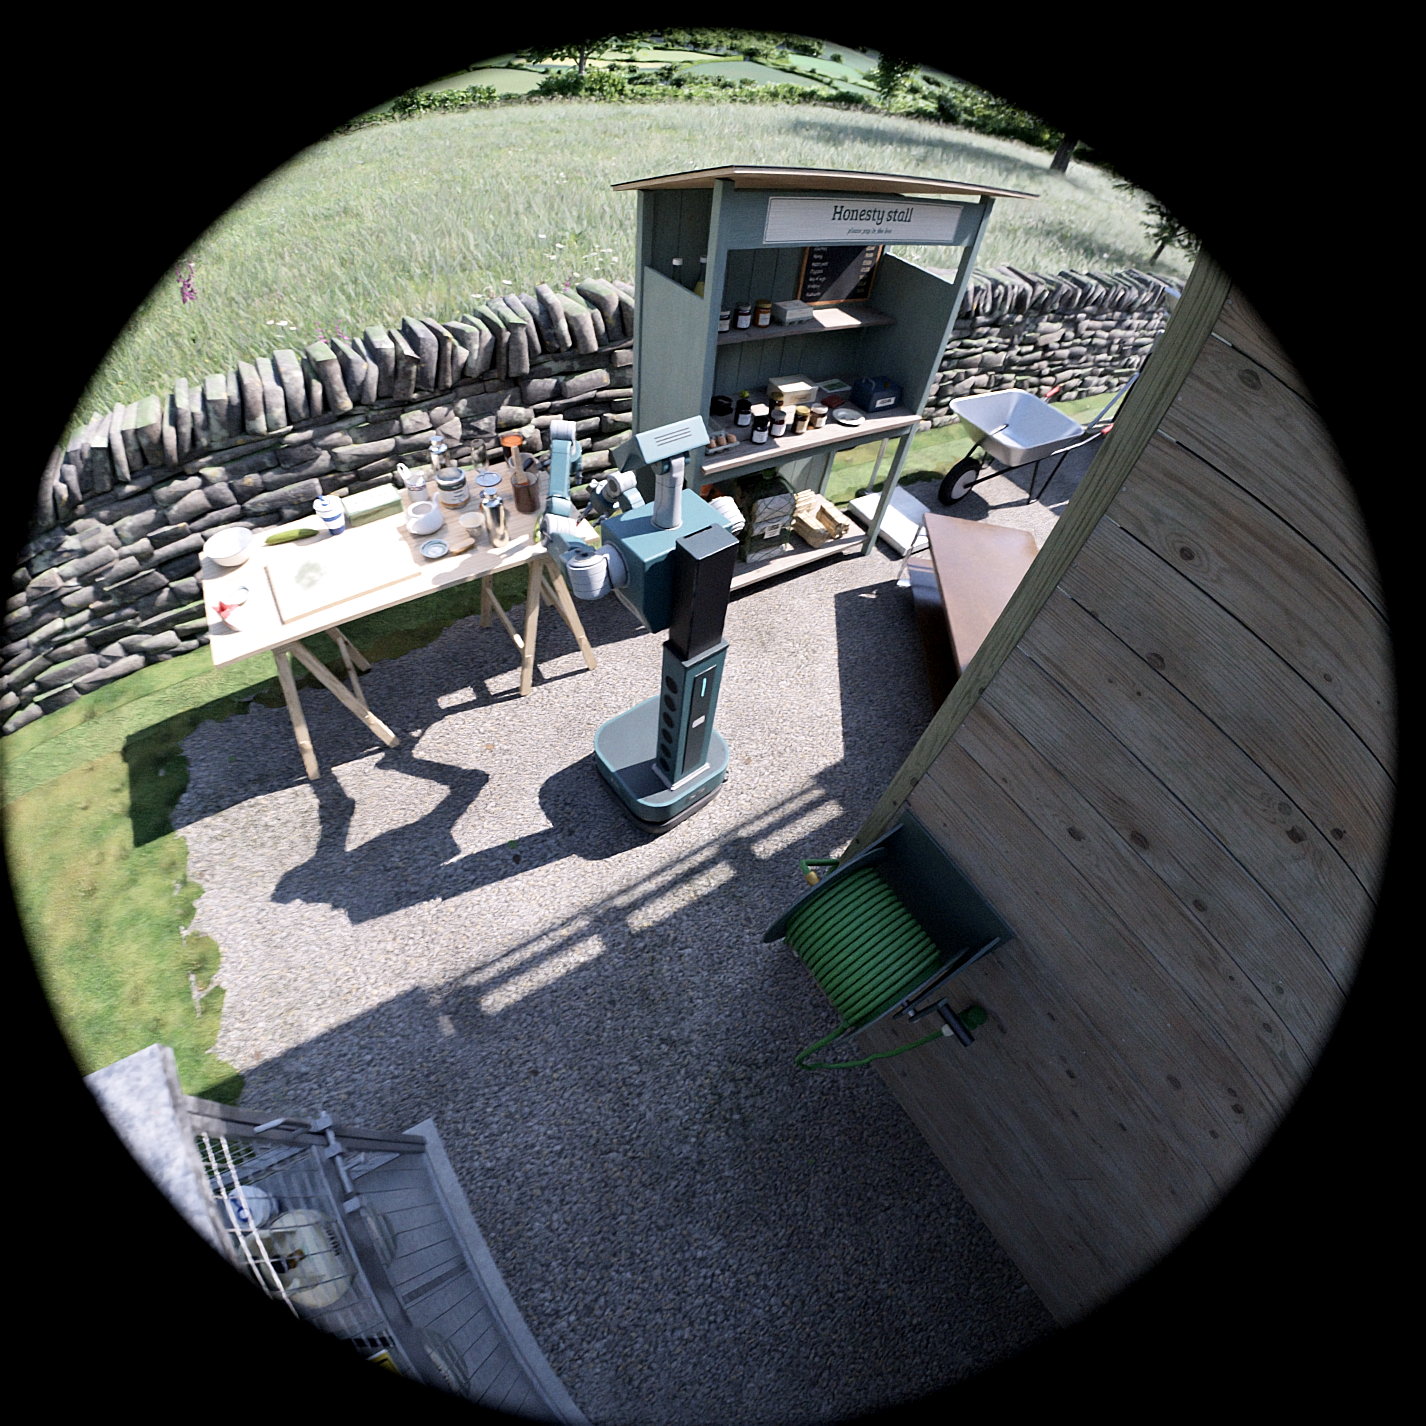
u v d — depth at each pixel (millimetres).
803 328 2501
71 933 1882
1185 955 819
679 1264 1590
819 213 1821
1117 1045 996
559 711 2688
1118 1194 1107
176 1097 635
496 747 2549
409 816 2329
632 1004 2012
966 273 2319
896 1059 1777
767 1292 1561
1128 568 704
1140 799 805
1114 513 692
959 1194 1742
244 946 1972
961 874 1193
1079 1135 1164
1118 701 784
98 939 1894
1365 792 538
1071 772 892
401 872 2197
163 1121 602
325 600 1879
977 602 2704
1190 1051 858
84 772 2266
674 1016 2002
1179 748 731
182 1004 1826
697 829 2412
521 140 14871
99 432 1961
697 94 40264
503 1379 1352
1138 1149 1021
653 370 2357
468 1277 1417
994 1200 1575
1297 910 650
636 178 10697
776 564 3222
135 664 2562
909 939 1143
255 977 1919
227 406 2177
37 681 2297
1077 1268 1317
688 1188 1711
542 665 2833
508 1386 1341
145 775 2297
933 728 1114
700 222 2102
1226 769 685
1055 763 912
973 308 3969
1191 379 554
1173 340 550
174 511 2305
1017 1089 1302
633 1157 1748
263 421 2269
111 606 2354
